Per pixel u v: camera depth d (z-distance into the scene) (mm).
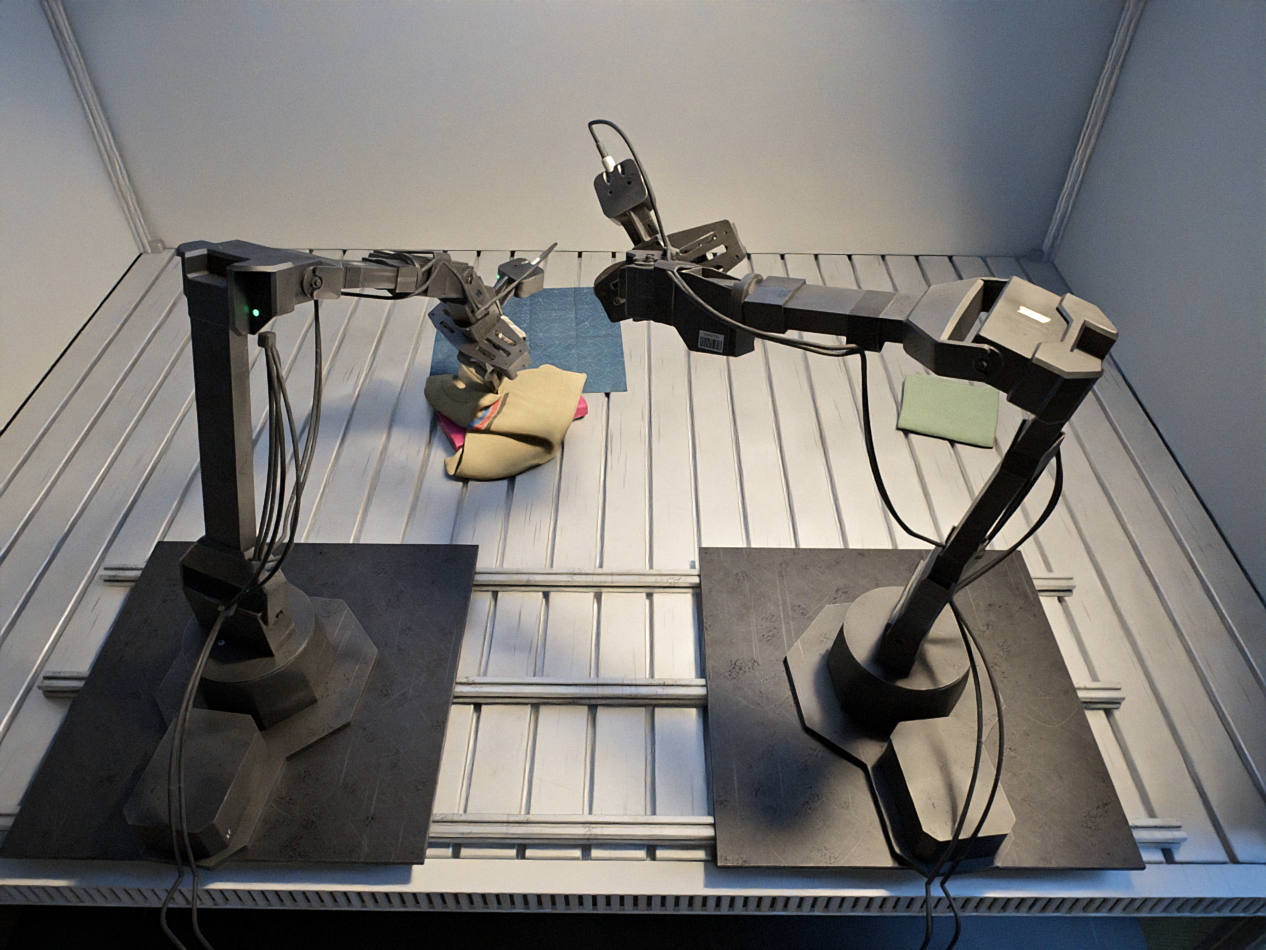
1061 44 1387
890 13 1360
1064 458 1243
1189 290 1218
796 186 1547
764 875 832
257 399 1322
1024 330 627
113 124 1480
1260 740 932
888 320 676
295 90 1442
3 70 1260
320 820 836
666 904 838
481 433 1225
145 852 803
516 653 1004
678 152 1508
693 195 1560
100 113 1460
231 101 1455
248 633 858
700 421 1293
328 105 1458
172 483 1194
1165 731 939
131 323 1460
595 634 1038
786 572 1057
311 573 1050
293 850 815
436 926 1291
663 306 778
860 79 1426
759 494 1188
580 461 1231
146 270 1577
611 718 946
